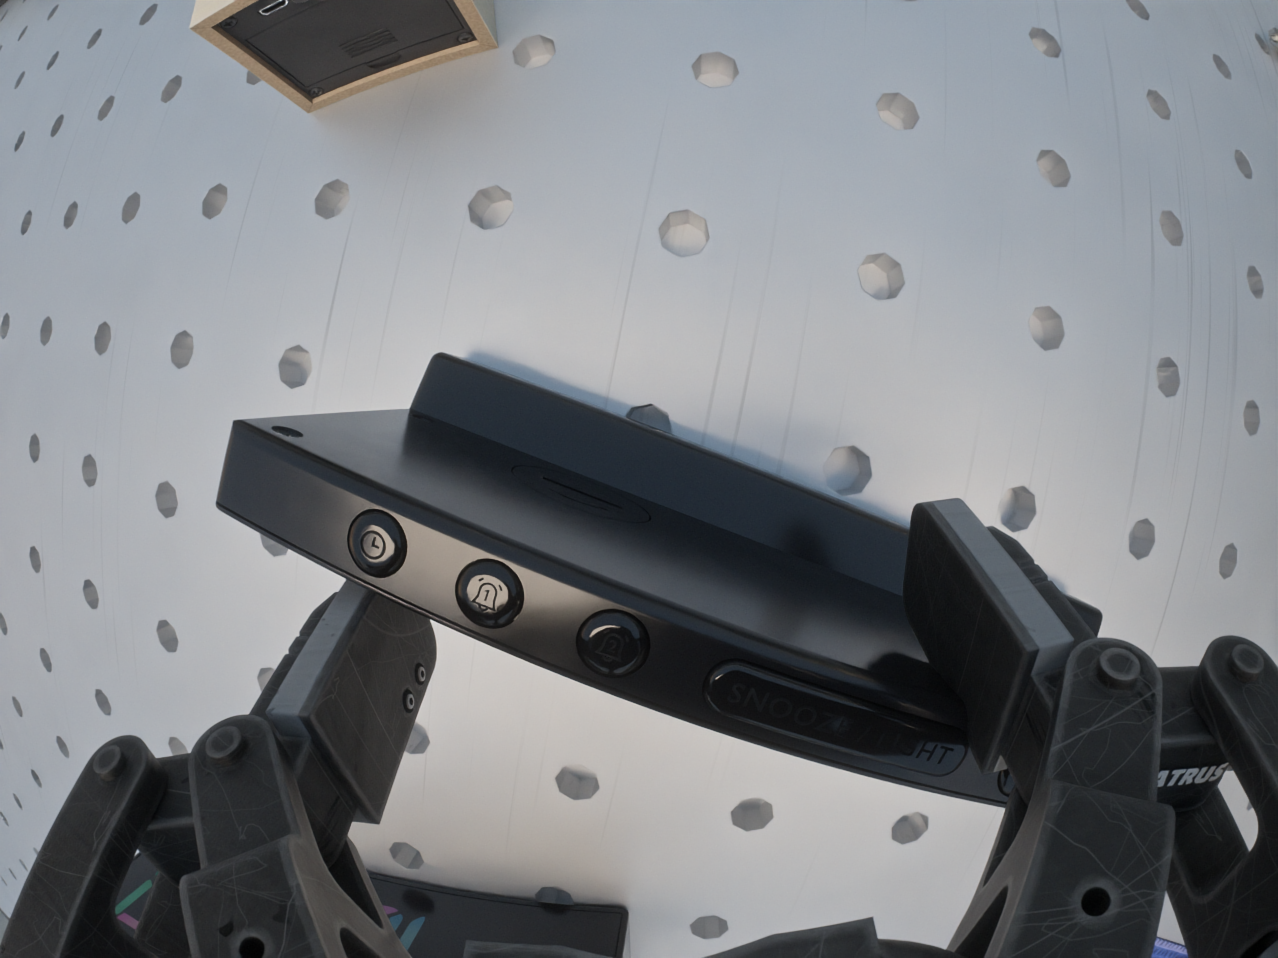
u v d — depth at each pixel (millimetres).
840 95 142
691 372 153
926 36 137
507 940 150
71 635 184
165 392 168
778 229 147
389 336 159
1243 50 115
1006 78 136
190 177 161
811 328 149
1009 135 138
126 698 183
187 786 55
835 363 149
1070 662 52
